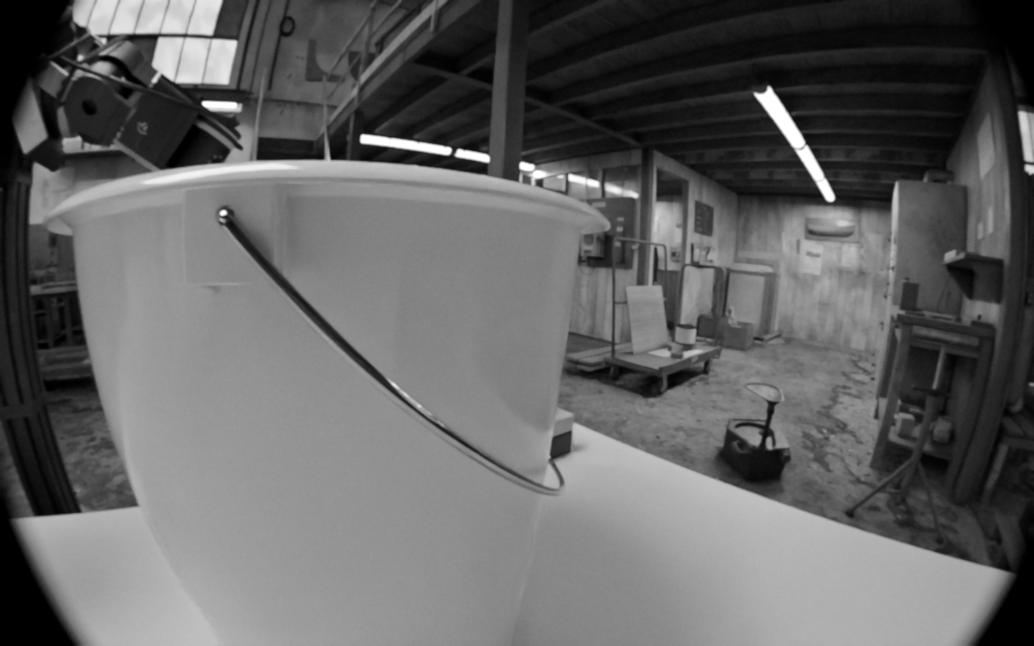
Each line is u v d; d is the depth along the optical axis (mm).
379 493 99
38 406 240
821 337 4990
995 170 976
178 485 81
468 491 120
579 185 6901
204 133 285
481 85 2612
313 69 4609
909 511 1121
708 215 5094
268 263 61
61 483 260
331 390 87
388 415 96
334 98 4952
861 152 2801
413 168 77
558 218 129
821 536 291
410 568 111
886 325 2339
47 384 1618
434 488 110
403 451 101
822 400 2642
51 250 2411
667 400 2740
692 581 266
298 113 4658
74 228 69
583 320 4916
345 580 100
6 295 195
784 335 5469
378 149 4787
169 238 66
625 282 4400
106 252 65
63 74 133
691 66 2045
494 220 104
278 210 65
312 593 97
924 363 1913
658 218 7116
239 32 3782
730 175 4789
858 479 1471
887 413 1473
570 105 3194
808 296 5120
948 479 1161
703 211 4973
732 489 401
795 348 4635
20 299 216
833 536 287
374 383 72
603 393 2872
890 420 1457
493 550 139
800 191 4750
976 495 1019
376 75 2571
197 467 79
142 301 68
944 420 1322
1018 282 820
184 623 158
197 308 71
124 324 69
